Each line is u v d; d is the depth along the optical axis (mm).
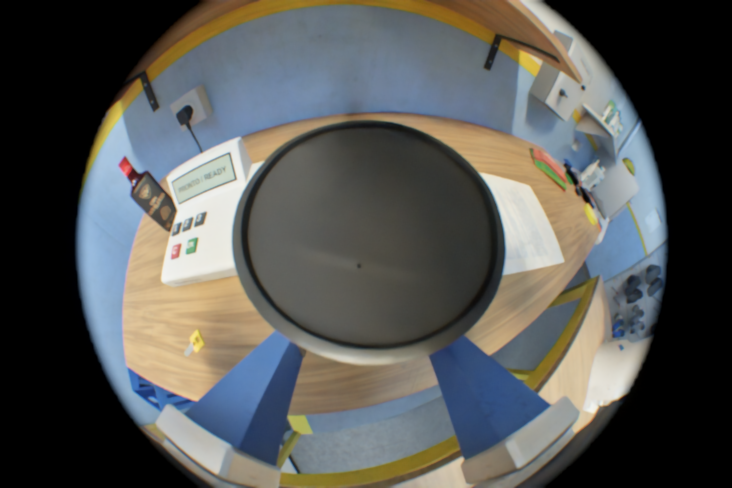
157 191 128
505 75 257
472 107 385
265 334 149
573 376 94
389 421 711
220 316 147
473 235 50
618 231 640
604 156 430
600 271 990
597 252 1054
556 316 1034
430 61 255
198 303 147
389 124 67
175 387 78
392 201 53
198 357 116
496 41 157
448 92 340
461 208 54
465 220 52
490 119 425
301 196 52
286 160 58
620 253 616
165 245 171
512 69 229
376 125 68
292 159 58
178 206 162
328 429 506
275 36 136
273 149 280
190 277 134
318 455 533
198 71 109
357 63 249
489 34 146
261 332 149
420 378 142
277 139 298
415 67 271
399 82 309
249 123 296
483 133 407
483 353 51
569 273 212
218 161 160
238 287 166
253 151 279
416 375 144
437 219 51
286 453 328
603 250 939
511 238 229
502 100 347
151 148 159
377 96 338
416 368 147
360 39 194
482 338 162
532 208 274
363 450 589
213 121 238
